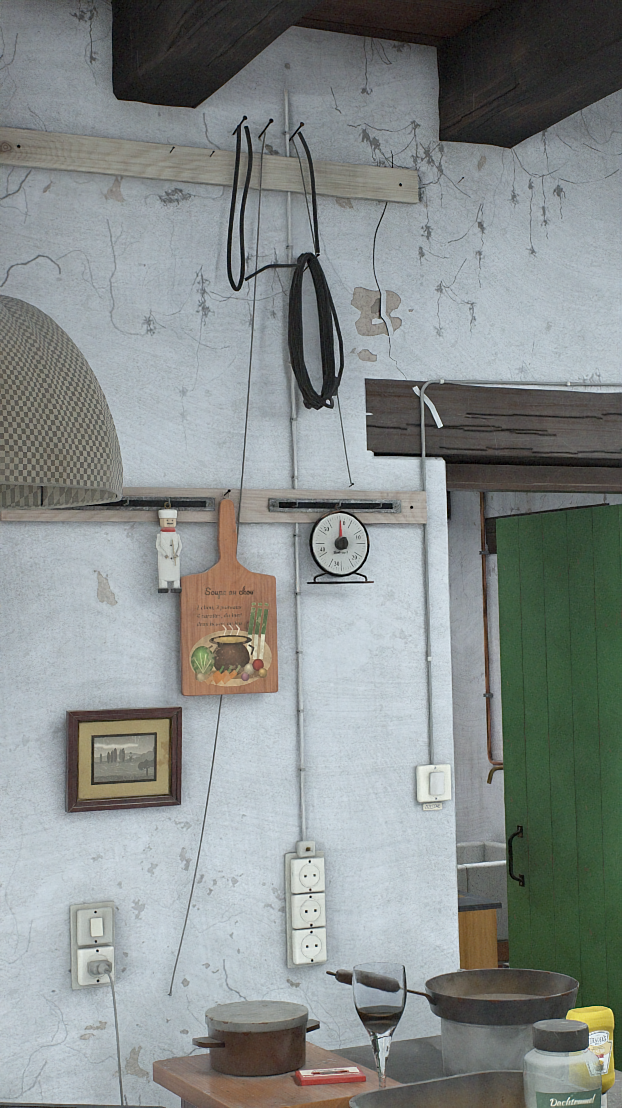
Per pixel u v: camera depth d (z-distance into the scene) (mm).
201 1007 3157
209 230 3254
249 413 3266
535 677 4518
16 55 3109
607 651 4270
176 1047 3131
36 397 1598
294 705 3272
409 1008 3338
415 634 3389
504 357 3511
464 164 3500
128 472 3157
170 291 3213
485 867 5893
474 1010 2664
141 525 3161
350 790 3311
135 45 3080
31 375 1604
